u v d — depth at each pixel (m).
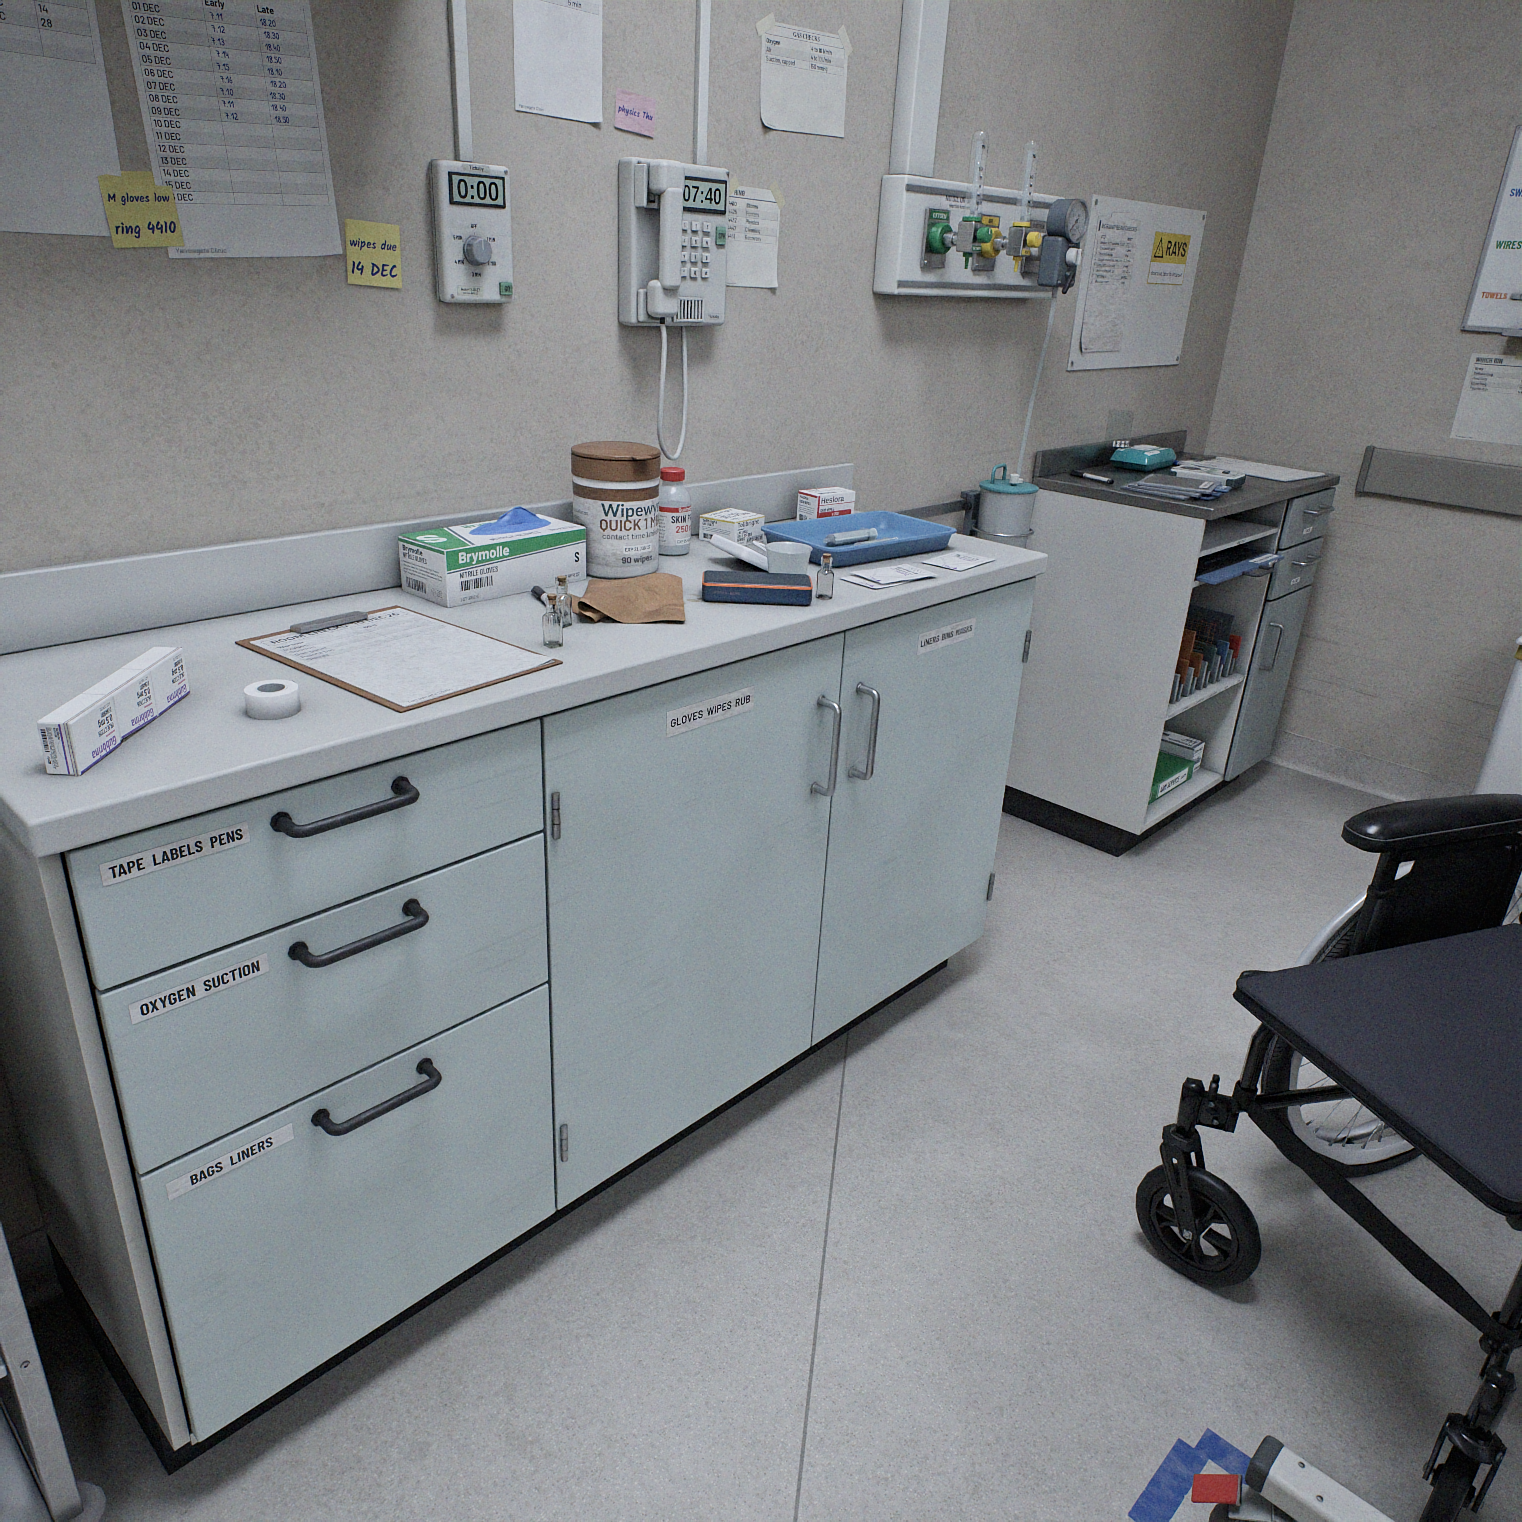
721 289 1.838
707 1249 1.692
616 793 1.424
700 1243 1.701
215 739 1.096
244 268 1.352
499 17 1.479
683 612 1.542
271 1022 1.166
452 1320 1.559
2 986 1.266
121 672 1.107
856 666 1.709
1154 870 2.846
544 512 1.748
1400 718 3.259
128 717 1.082
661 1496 1.352
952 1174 1.856
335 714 1.168
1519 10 2.679
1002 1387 1.506
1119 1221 1.781
